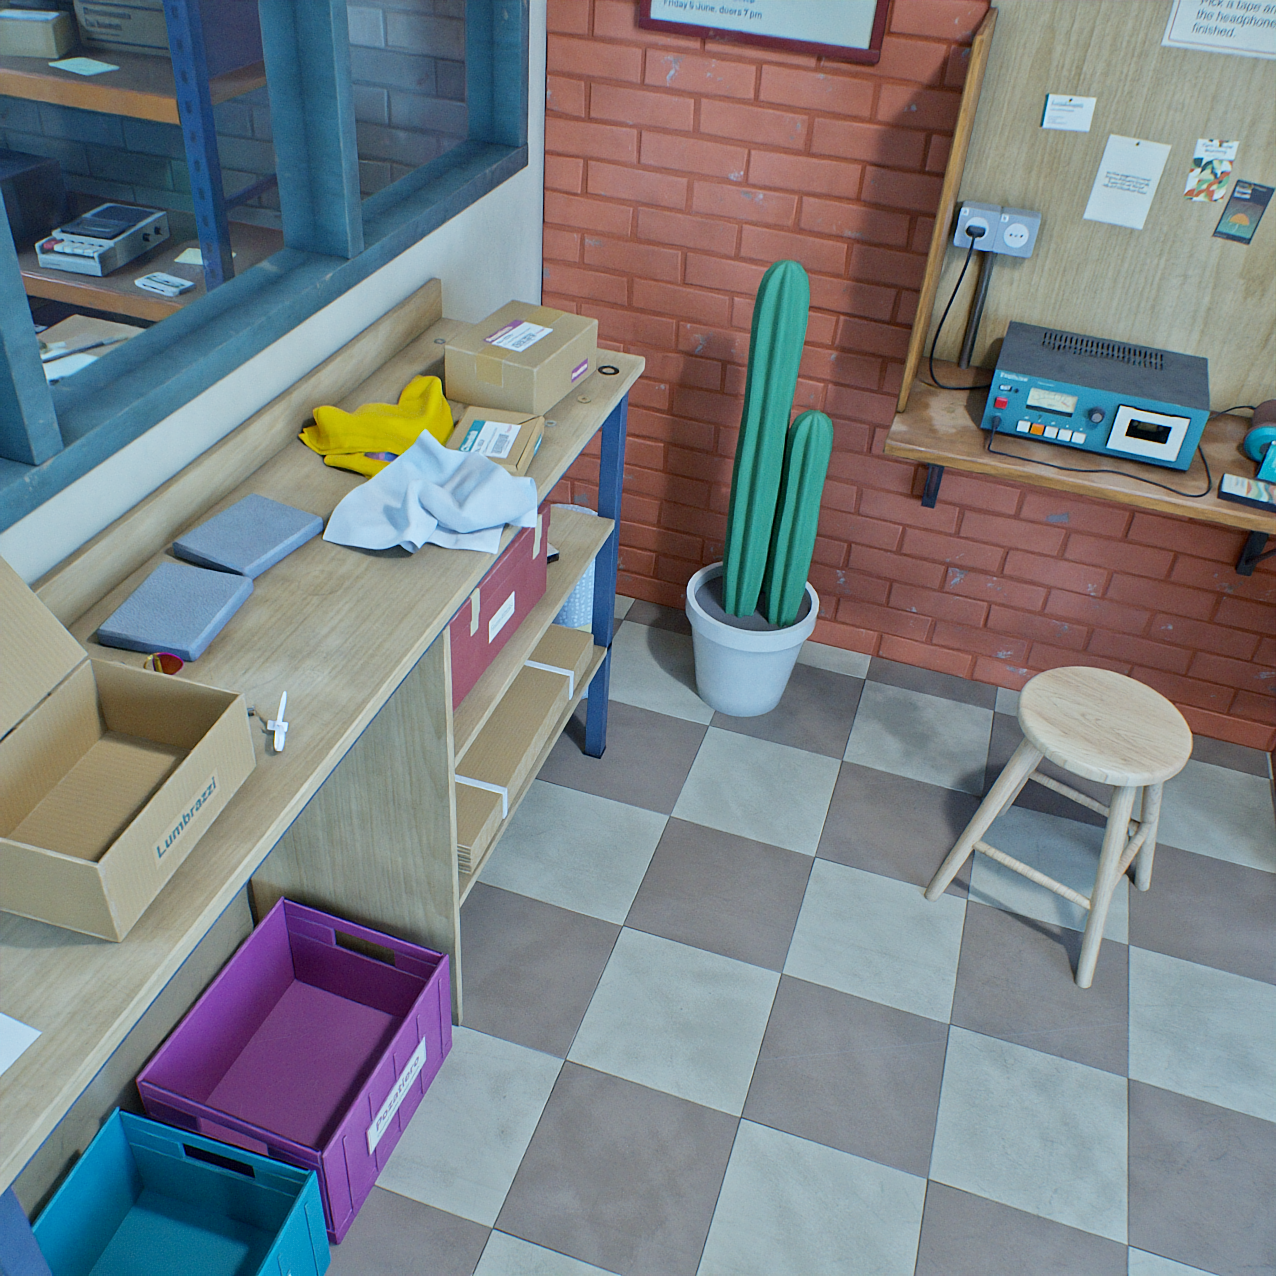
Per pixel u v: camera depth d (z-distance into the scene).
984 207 2.267
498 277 2.446
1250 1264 1.838
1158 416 2.100
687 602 2.666
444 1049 1.993
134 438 1.472
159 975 1.059
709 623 2.598
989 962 2.257
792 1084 2.029
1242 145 2.107
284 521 1.591
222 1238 1.734
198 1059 1.838
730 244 2.506
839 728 2.753
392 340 2.032
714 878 2.375
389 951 2.010
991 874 2.431
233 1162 1.736
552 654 2.319
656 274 2.592
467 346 1.891
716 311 2.598
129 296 2.427
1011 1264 1.814
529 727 2.151
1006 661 2.864
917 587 2.826
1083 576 2.677
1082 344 2.272
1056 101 2.156
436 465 1.641
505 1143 1.914
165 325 1.634
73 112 2.809
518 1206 1.835
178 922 1.100
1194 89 2.082
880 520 2.759
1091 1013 2.181
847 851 2.455
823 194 2.392
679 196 2.482
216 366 1.596
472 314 2.367
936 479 2.618
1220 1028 2.173
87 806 1.200
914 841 2.489
